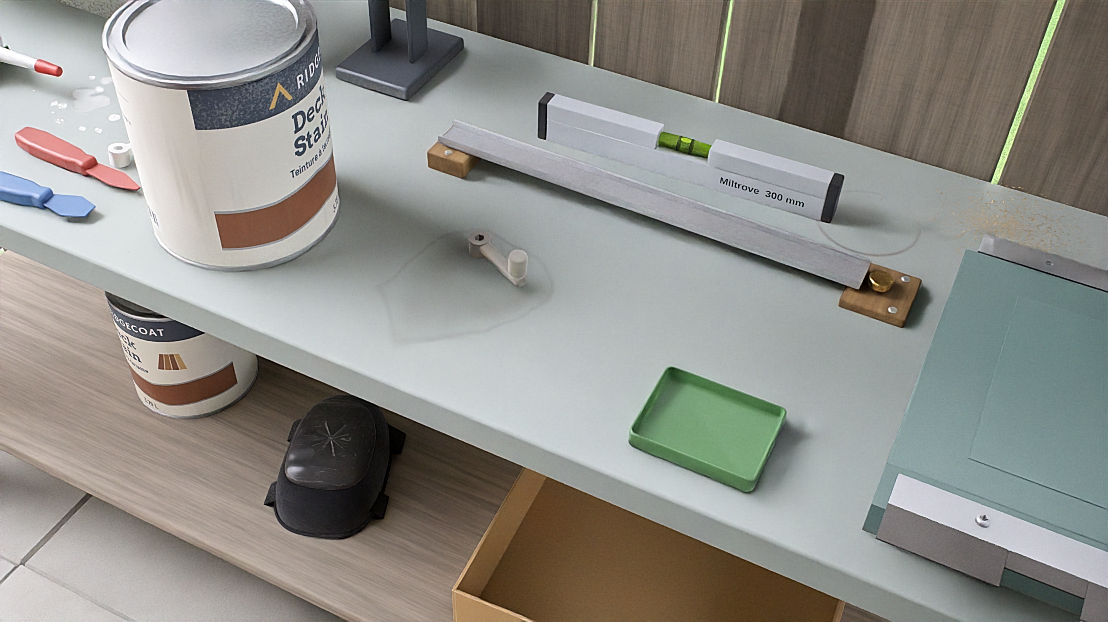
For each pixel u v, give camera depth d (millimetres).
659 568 1406
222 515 1449
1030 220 1078
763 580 1397
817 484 847
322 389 1607
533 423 882
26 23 1283
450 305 974
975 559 745
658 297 988
